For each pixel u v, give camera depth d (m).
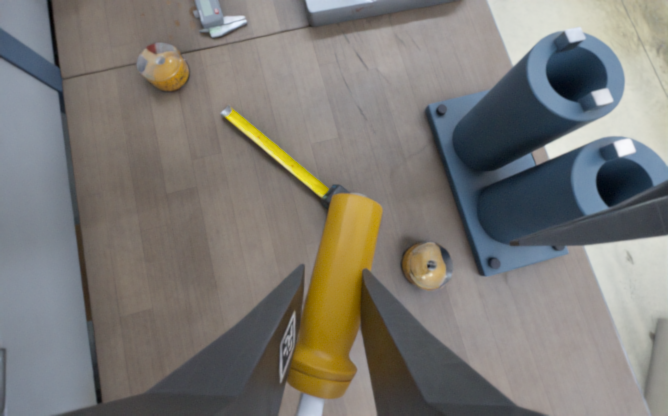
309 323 0.098
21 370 0.285
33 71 0.382
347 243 0.104
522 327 0.382
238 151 0.412
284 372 0.081
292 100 0.427
